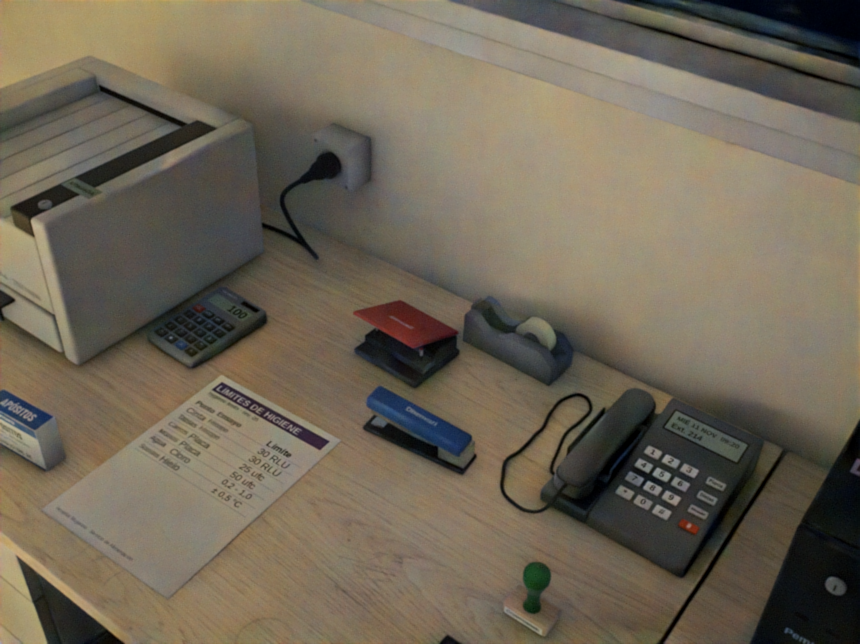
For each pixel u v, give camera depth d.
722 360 1.286
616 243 1.297
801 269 1.152
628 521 1.131
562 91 1.233
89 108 1.503
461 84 1.325
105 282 1.311
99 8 1.735
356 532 1.136
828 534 0.807
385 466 1.219
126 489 1.173
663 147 1.184
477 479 1.207
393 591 1.074
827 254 1.123
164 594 1.059
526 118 1.287
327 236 1.618
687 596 1.083
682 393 1.354
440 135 1.393
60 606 1.423
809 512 0.823
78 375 1.331
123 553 1.100
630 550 1.129
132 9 1.680
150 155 1.337
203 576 1.081
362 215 1.579
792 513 1.182
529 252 1.399
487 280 1.478
